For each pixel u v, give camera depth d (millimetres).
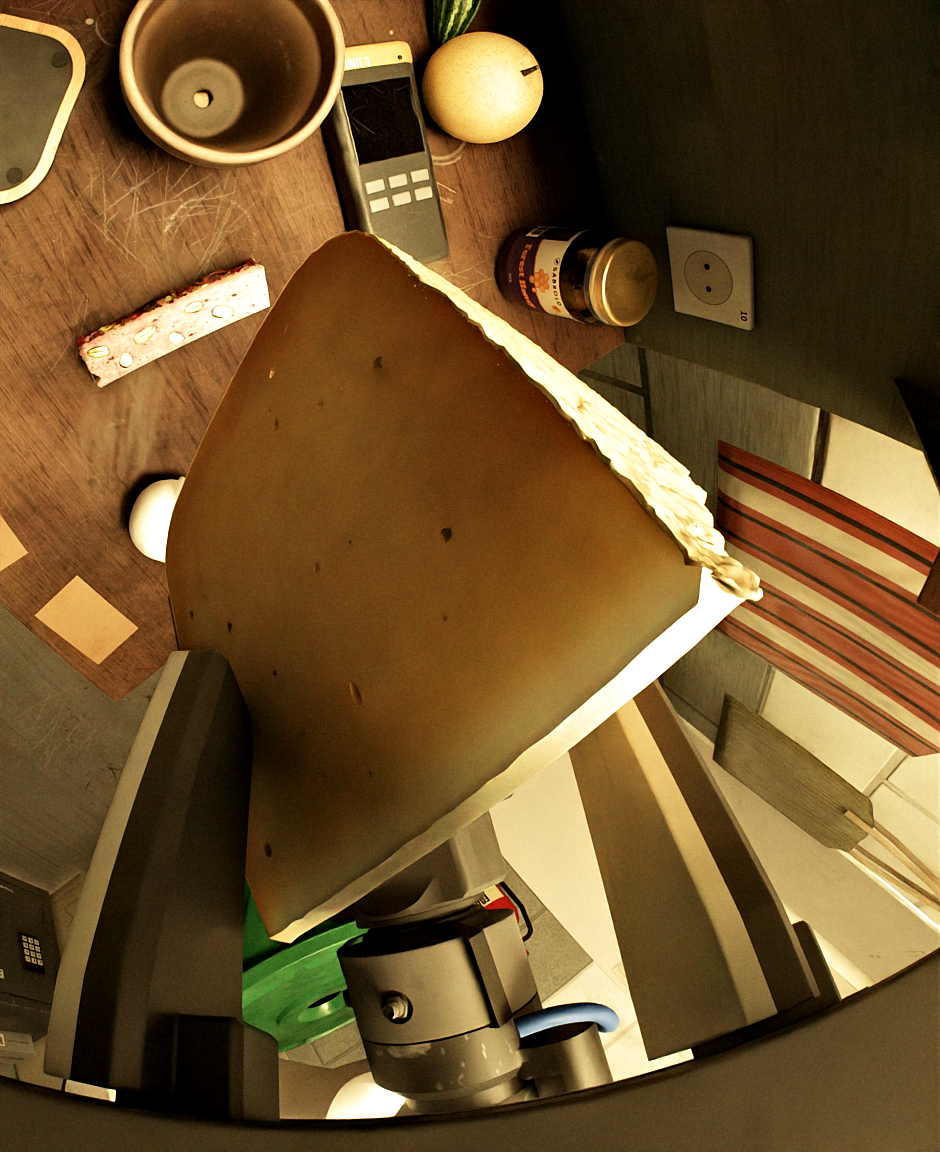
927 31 157
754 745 777
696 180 369
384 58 278
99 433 329
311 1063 1356
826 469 472
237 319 321
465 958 203
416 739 61
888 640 431
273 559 87
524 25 330
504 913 241
